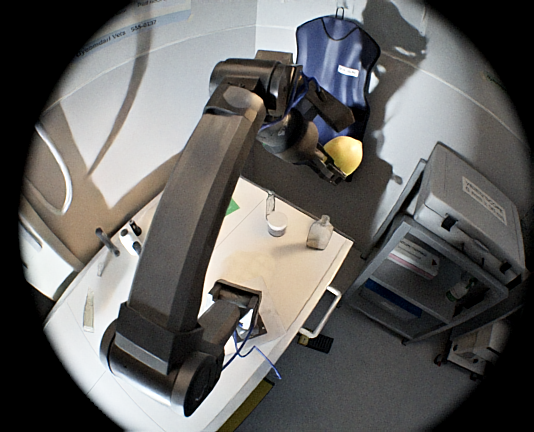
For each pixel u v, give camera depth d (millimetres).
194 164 164
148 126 781
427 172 766
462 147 739
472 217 548
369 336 1241
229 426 767
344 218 1494
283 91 211
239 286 416
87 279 532
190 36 672
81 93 444
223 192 165
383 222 1287
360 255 1584
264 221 715
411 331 1122
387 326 1166
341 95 855
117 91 568
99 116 559
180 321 135
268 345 503
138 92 649
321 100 284
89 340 423
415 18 504
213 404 397
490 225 536
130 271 575
